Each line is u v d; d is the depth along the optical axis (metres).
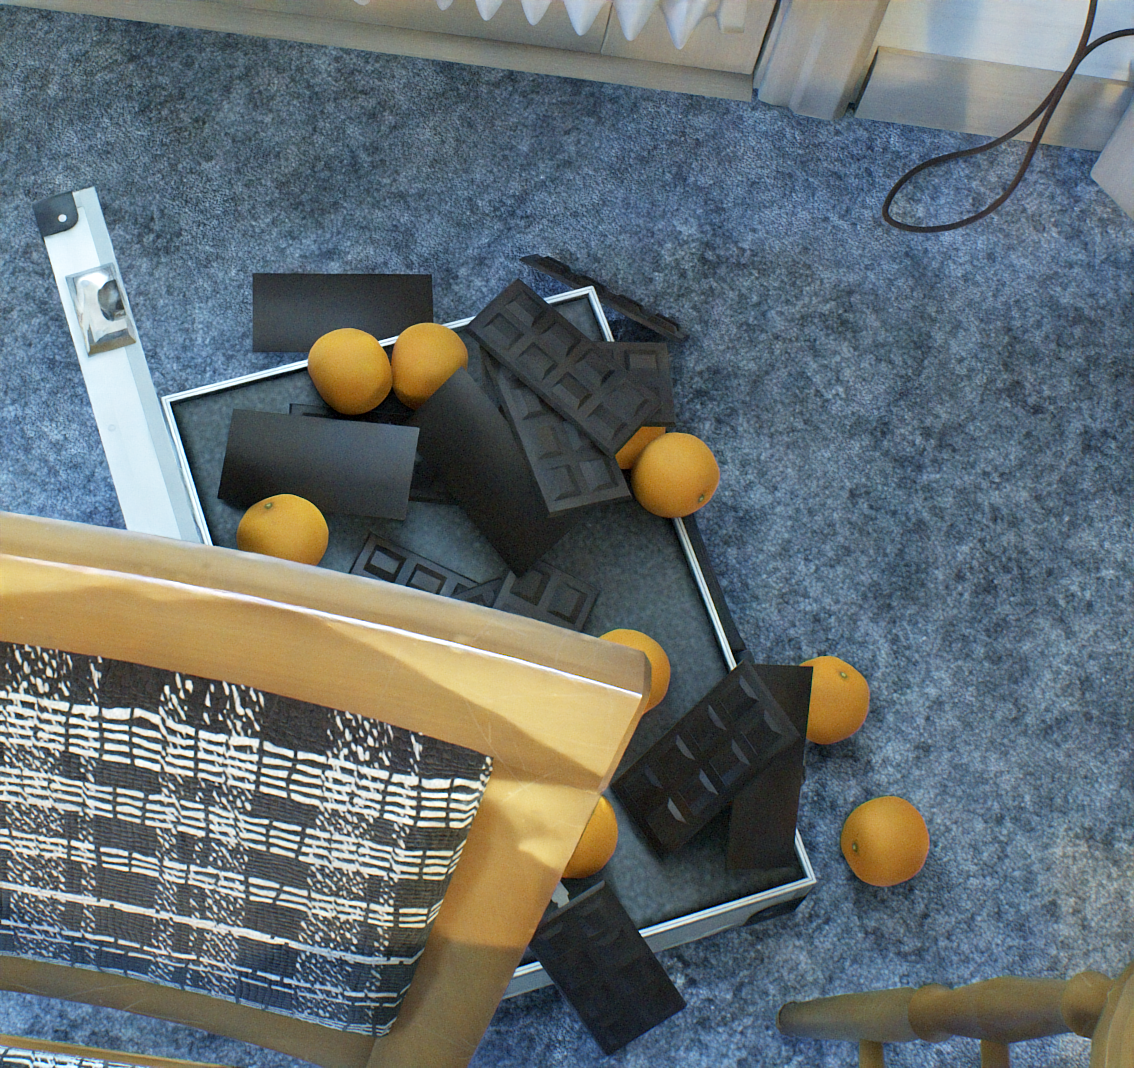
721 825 1.759
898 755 1.858
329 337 1.848
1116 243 2.048
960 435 1.969
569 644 0.976
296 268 2.000
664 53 2.067
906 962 1.793
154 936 1.148
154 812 1.071
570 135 2.063
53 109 2.048
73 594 0.999
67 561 0.988
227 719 1.026
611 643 0.978
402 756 1.021
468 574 1.828
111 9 2.088
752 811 1.722
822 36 1.984
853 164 2.066
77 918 1.147
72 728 1.038
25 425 1.932
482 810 1.046
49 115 2.045
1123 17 1.940
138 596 0.995
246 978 1.162
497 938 1.110
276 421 1.848
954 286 2.024
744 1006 1.774
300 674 1.012
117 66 2.068
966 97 2.039
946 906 1.812
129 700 1.028
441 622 0.980
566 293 1.923
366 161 2.043
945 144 2.079
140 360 1.529
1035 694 1.883
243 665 1.016
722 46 2.048
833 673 1.826
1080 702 1.882
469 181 2.040
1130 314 2.022
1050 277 2.032
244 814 1.060
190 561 0.991
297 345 1.962
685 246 2.026
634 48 2.066
